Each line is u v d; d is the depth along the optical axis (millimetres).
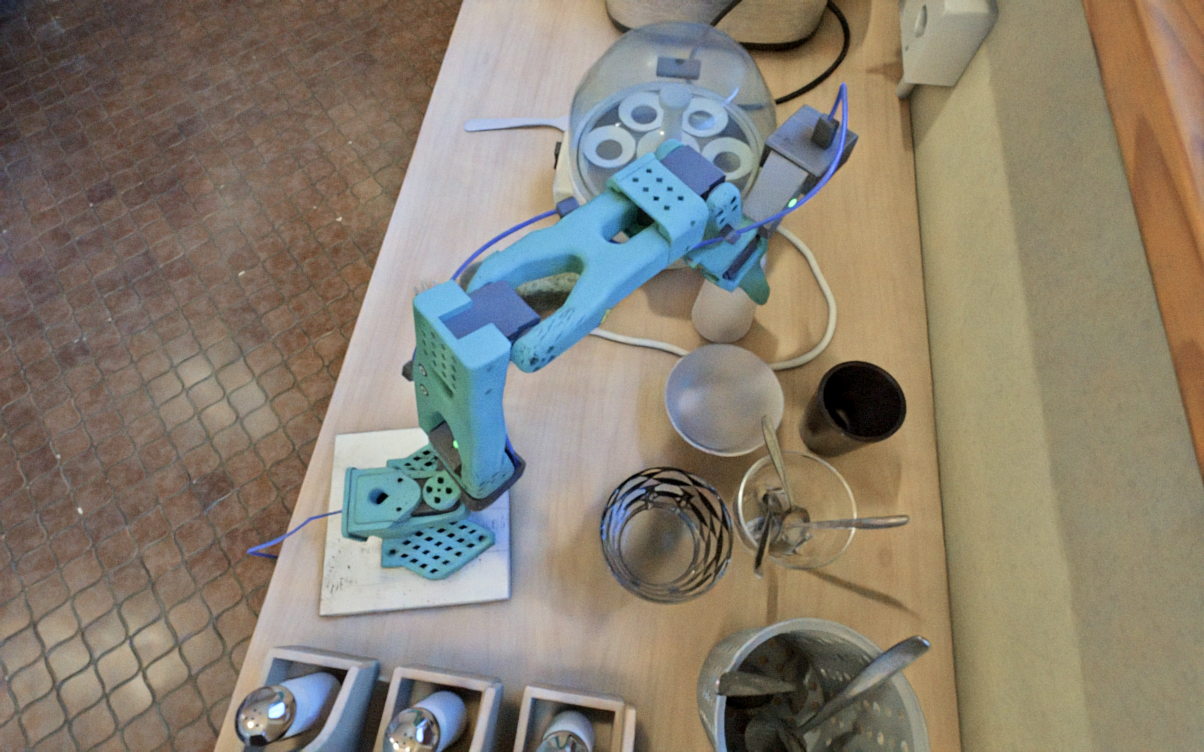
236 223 1694
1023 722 367
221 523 1370
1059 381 373
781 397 471
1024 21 459
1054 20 422
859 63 679
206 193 1733
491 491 403
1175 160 212
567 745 346
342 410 521
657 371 534
